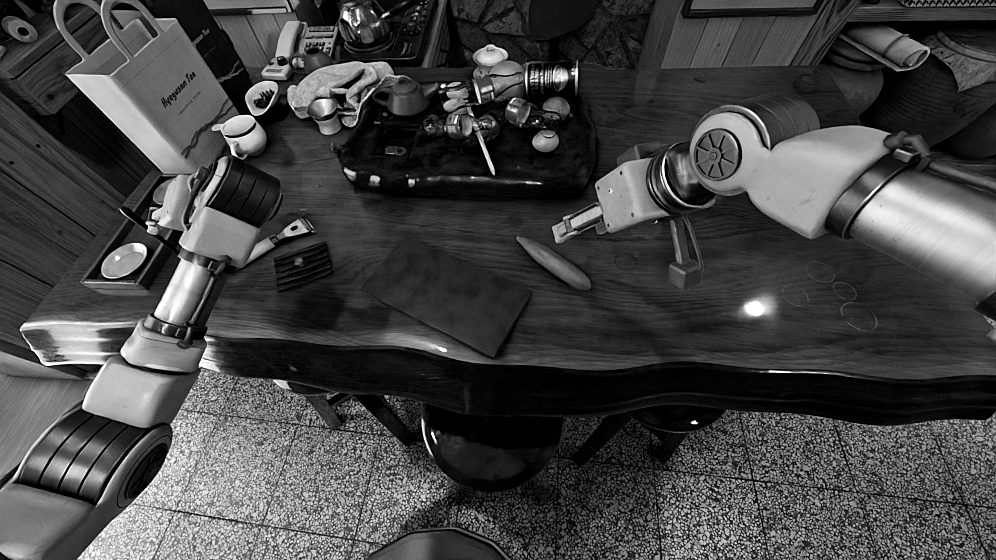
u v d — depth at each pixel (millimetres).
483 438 782
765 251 716
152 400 384
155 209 543
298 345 663
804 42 1315
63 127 1362
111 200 1419
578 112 879
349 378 670
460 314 654
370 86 961
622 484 1185
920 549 1061
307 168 902
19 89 1143
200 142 888
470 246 755
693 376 621
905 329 621
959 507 1108
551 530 1130
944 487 1136
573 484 1192
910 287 662
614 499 1165
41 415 1378
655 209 365
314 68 1062
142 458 377
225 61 1004
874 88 1411
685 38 1331
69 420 360
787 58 1368
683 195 332
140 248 772
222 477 1249
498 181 774
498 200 818
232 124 907
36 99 1170
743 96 971
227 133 887
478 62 1038
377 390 676
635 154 393
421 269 708
